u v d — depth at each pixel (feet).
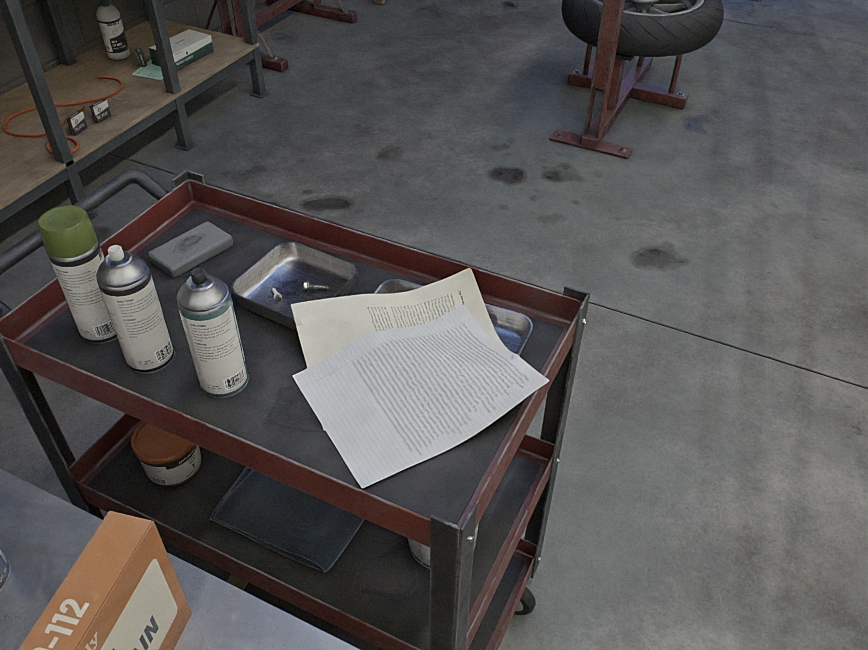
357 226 8.860
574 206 9.193
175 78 9.462
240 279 3.893
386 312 3.774
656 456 6.535
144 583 2.176
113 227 8.799
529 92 11.284
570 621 5.478
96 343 3.689
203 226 4.270
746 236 8.797
